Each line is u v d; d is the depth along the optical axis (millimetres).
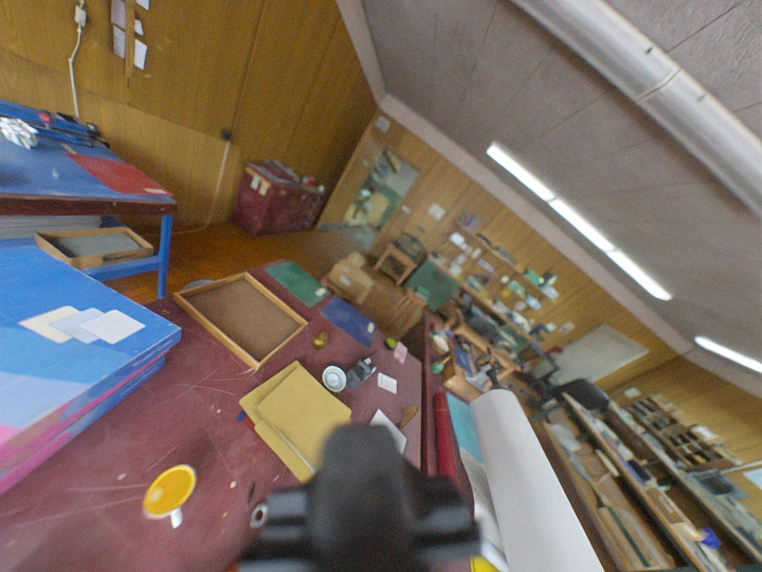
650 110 1061
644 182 1559
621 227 2253
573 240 3473
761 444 2489
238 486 374
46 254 334
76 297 318
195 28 1130
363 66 2527
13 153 599
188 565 280
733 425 2755
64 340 274
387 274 4243
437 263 3645
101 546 251
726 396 2955
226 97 1507
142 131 1217
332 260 3178
